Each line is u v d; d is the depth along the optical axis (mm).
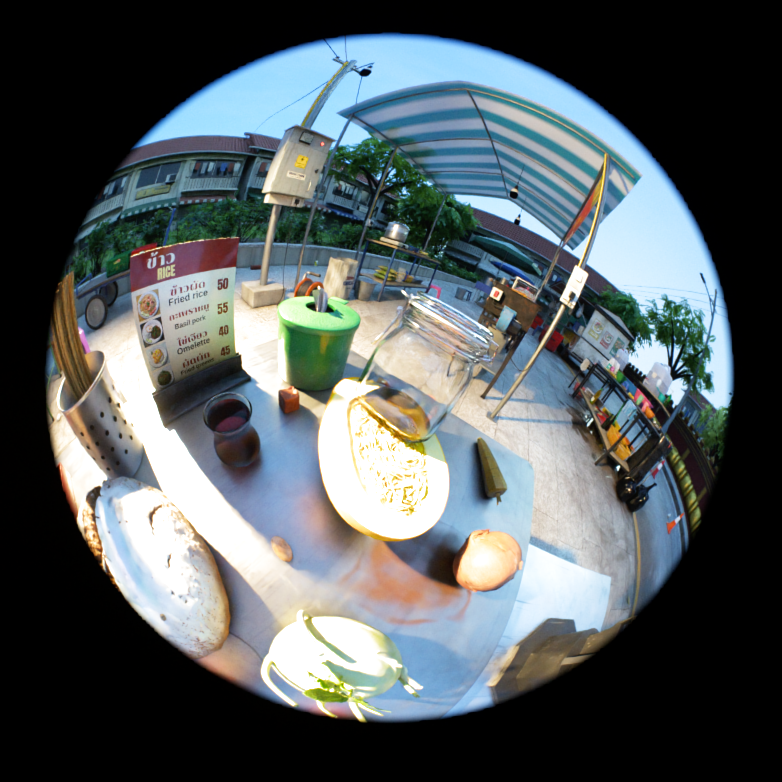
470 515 236
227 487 168
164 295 134
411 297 203
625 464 1117
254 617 71
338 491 140
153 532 53
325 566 146
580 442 1558
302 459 236
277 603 95
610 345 3861
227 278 205
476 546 154
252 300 1519
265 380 315
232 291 223
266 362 349
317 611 103
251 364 331
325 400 329
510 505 261
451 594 142
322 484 220
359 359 455
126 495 53
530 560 210
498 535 158
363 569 154
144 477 109
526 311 1161
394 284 2764
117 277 554
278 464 218
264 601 91
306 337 272
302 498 197
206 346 225
